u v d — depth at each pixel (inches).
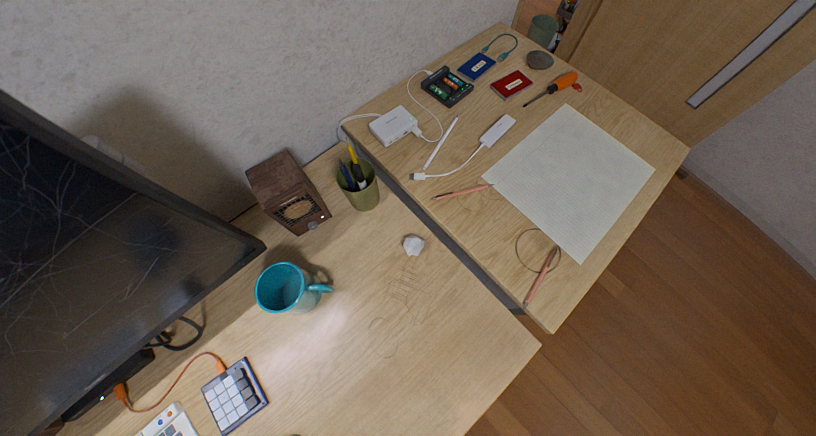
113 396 15.50
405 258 19.45
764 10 30.48
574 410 38.91
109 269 7.83
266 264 19.18
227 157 18.34
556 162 21.80
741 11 32.55
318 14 15.69
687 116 46.92
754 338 42.31
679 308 44.68
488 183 21.01
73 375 9.47
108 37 9.85
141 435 14.26
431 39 24.17
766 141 41.96
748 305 44.63
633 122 23.70
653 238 49.85
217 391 15.40
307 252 19.56
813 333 42.12
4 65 7.85
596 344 42.60
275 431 15.19
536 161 21.81
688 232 50.36
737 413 37.78
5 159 4.33
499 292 21.24
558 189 20.81
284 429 15.25
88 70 10.07
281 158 16.45
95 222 6.59
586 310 44.73
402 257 19.48
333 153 22.96
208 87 14.31
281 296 17.99
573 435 37.60
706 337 42.67
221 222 10.46
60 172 5.27
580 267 18.45
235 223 20.40
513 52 27.15
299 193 15.80
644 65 47.34
